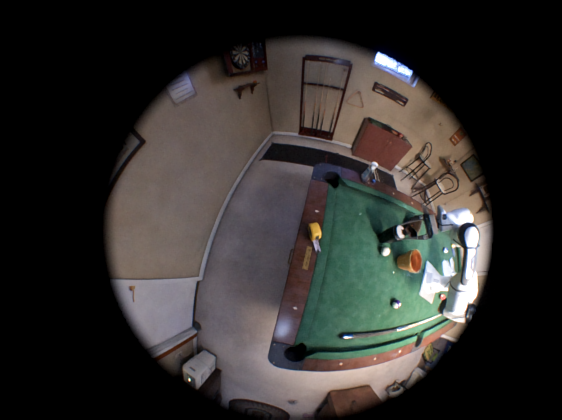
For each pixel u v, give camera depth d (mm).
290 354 374
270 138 2010
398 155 1408
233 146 1157
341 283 504
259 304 1091
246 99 861
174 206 645
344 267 529
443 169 1133
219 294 1086
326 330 424
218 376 523
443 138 641
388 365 677
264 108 1322
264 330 984
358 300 474
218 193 1222
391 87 523
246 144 1401
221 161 1072
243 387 559
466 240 126
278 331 386
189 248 903
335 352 347
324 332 420
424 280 470
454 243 202
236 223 1381
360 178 663
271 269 1226
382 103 849
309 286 460
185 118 386
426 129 768
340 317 446
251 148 1574
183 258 820
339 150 1933
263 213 1433
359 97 925
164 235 578
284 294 446
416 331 357
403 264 467
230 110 771
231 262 1225
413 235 576
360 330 415
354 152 1813
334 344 393
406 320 404
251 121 1228
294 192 1545
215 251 1253
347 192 669
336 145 1992
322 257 502
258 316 1041
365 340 389
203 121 565
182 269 801
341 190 671
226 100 627
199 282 1104
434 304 409
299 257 499
